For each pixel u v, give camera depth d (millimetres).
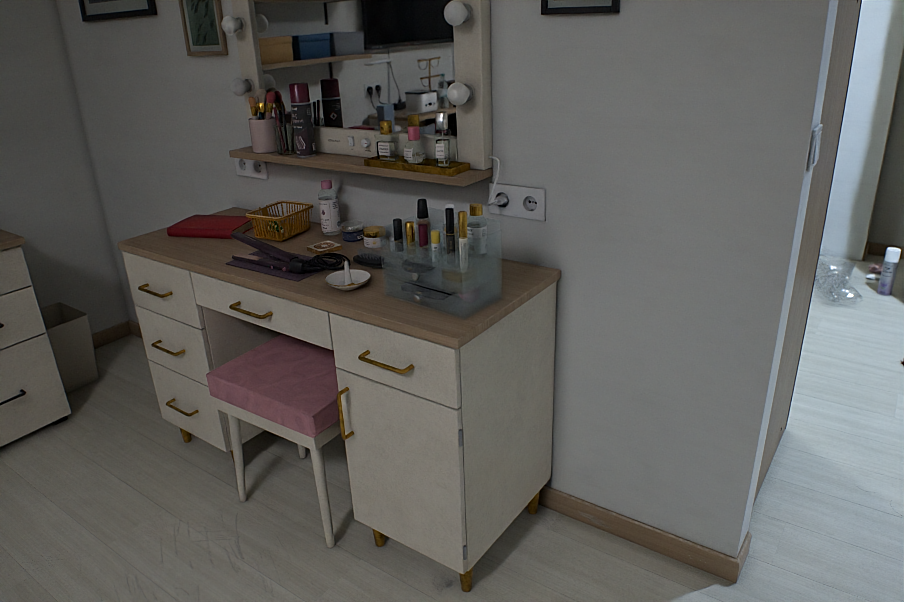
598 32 1425
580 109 1510
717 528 1675
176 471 2208
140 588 1741
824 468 2086
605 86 1458
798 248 1430
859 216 3681
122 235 2965
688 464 1662
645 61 1388
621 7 1378
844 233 3757
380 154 1763
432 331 1383
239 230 2059
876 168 3551
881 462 2097
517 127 1620
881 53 3358
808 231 1704
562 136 1559
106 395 2686
